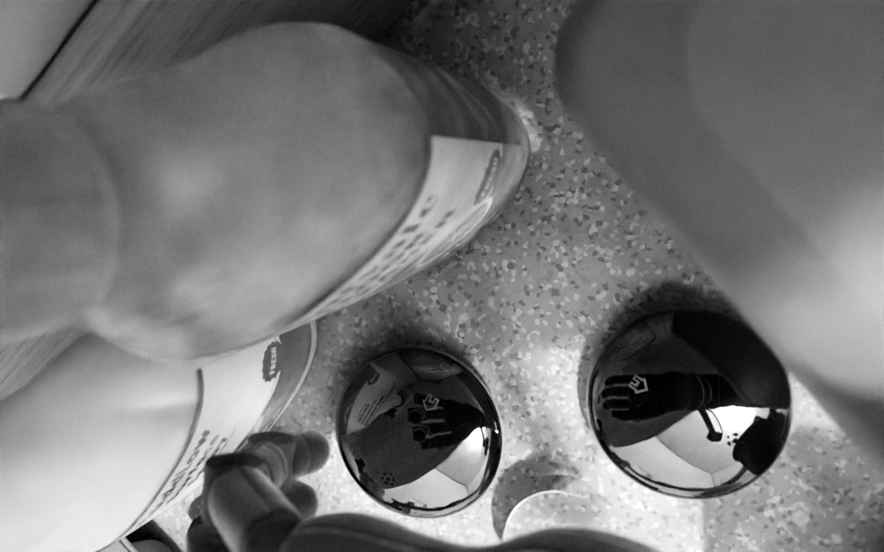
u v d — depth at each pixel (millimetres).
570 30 170
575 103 171
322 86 169
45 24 216
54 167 120
